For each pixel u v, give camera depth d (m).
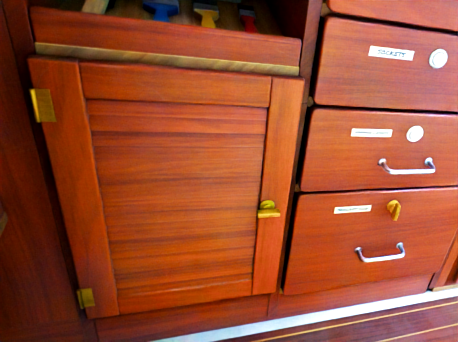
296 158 0.721
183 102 0.576
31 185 0.580
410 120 0.745
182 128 0.601
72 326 0.753
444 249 1.020
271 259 0.816
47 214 0.613
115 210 0.636
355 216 0.835
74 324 0.752
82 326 0.758
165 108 0.577
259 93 0.610
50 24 0.484
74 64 0.501
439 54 0.683
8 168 0.556
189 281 0.778
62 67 0.498
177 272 0.755
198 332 0.889
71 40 0.501
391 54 0.654
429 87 0.719
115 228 0.656
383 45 0.640
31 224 0.612
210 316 0.874
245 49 0.584
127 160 0.597
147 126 0.581
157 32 0.530
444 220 0.953
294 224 0.787
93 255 0.662
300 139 0.702
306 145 0.695
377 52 0.643
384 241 0.915
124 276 0.713
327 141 0.704
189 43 0.552
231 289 0.823
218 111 0.608
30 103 0.522
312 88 0.690
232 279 0.814
